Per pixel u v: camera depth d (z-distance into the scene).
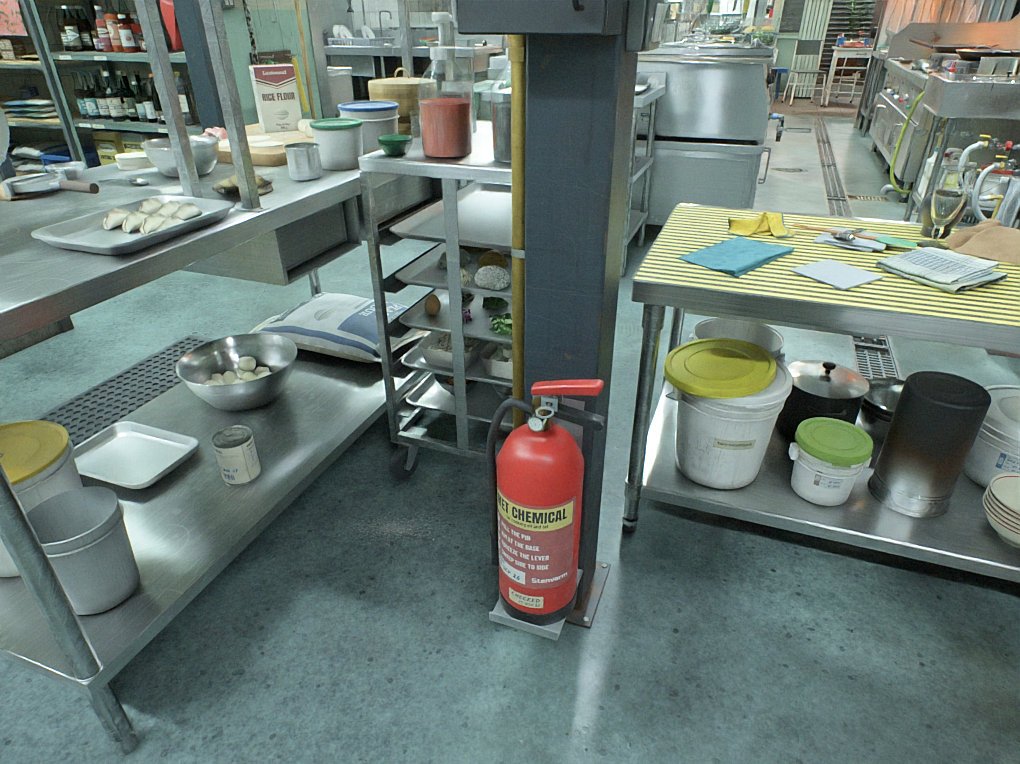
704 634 1.404
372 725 1.228
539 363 1.172
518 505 1.111
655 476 1.627
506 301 1.793
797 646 1.377
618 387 2.333
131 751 1.182
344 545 1.645
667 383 2.036
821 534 1.481
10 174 2.450
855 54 8.782
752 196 3.485
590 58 0.903
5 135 1.112
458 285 1.495
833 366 1.687
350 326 2.009
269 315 2.907
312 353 2.096
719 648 1.373
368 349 1.944
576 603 1.437
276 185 1.414
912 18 6.876
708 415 1.476
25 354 2.583
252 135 1.818
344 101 4.366
